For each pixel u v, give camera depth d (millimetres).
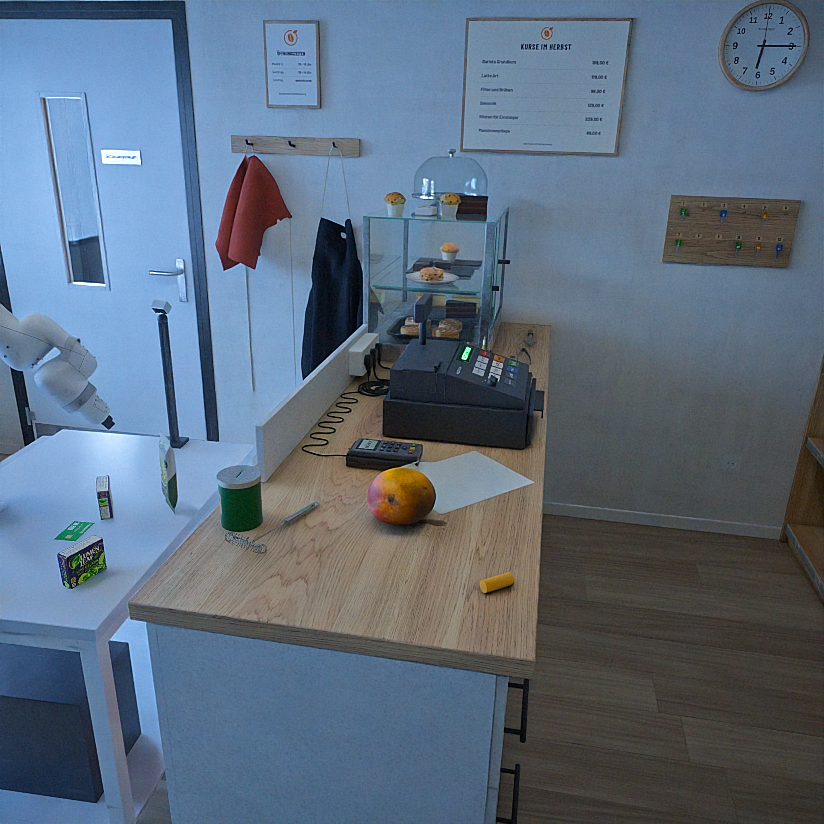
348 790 1286
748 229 2847
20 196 3390
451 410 1861
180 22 2981
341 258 3157
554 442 3327
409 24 2830
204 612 1206
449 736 1199
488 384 1859
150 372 3592
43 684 1601
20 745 1613
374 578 1311
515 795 1549
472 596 1267
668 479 3288
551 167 2917
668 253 2933
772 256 2865
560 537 3251
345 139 3009
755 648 2568
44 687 1592
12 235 3468
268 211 3183
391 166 3031
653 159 2838
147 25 3014
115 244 3386
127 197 3294
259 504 1463
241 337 3434
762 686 2389
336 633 1168
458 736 1196
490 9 2760
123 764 1462
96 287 3477
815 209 2794
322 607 1227
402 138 2984
